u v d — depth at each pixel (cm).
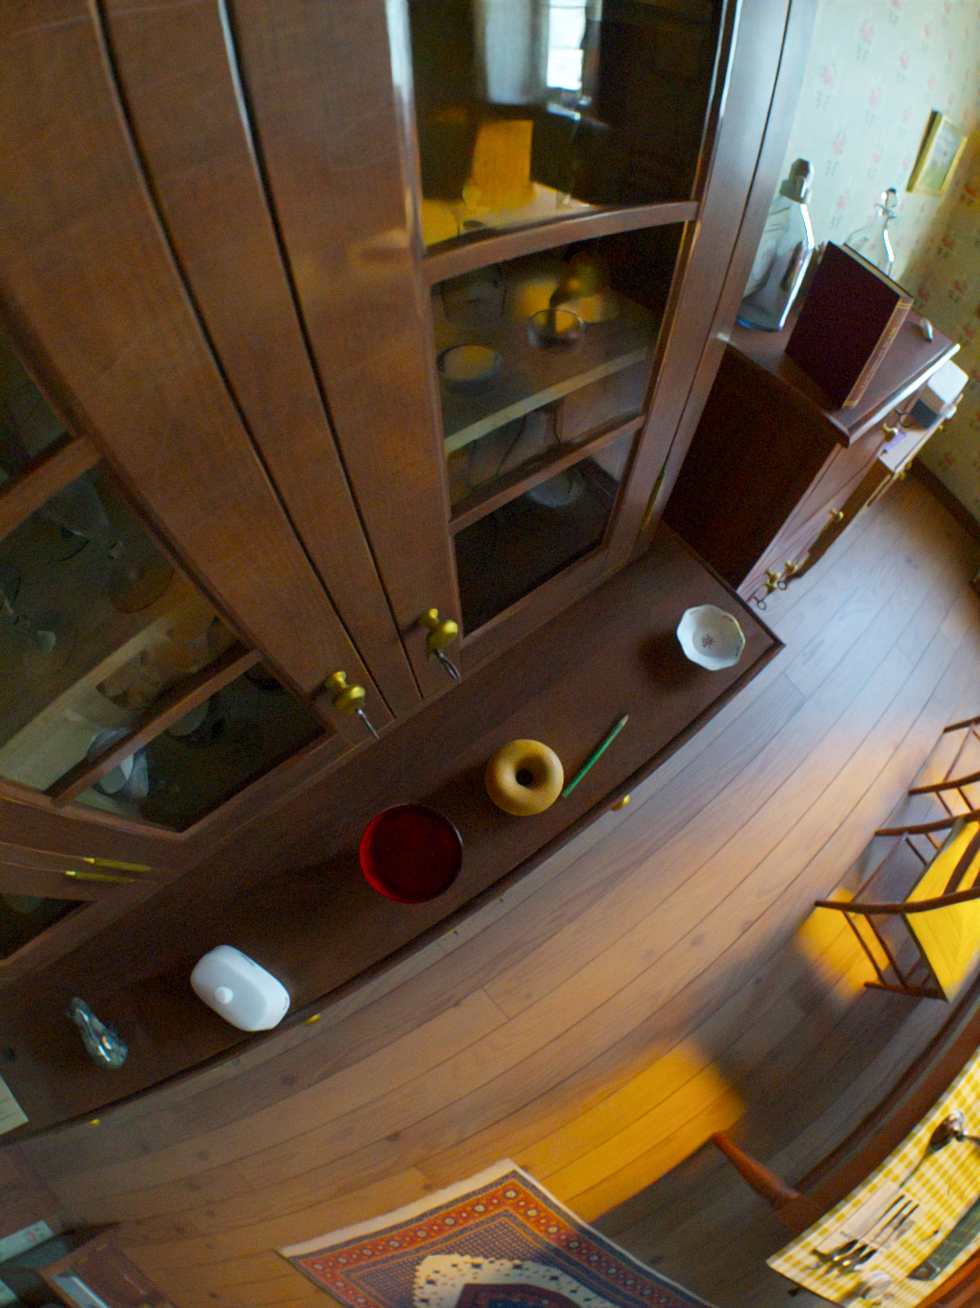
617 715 72.2
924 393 128.0
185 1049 52.8
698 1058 124.9
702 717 71.8
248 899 62.4
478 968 140.0
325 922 61.5
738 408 74.2
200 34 7.2
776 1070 119.9
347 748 66.2
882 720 166.6
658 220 27.9
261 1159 108.8
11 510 17.8
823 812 154.8
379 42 10.9
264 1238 91.9
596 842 154.6
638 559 81.9
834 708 169.2
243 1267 82.6
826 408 60.6
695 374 48.0
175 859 57.7
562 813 67.1
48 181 8.8
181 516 25.5
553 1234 97.4
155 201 12.7
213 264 16.2
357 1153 112.7
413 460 34.4
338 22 9.3
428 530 41.9
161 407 20.0
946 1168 43.9
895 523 203.0
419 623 52.5
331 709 55.0
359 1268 88.4
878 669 174.6
